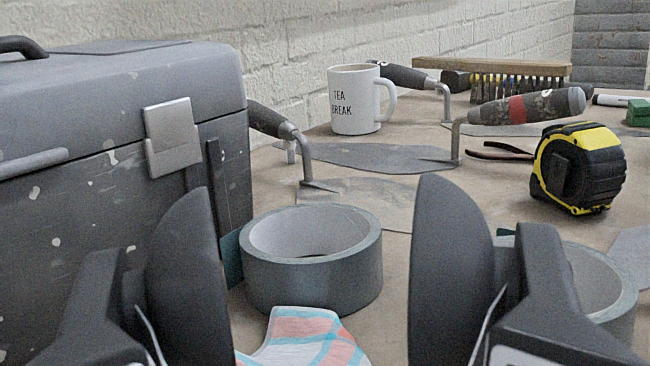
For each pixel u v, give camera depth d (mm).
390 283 415
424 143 754
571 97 558
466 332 84
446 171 641
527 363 66
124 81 367
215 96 428
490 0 1742
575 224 486
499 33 1841
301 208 450
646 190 544
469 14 1642
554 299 72
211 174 436
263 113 635
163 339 88
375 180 624
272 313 361
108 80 358
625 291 301
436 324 82
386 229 502
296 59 1079
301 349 332
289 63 1066
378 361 332
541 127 779
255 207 580
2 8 659
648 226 467
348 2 1178
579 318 68
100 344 69
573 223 488
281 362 320
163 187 405
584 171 469
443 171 642
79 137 347
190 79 408
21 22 678
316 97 1147
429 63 998
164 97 392
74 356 67
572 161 480
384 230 503
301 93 1108
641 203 517
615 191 478
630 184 563
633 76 2391
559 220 496
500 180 601
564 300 71
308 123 1140
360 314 380
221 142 441
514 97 595
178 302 84
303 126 1129
